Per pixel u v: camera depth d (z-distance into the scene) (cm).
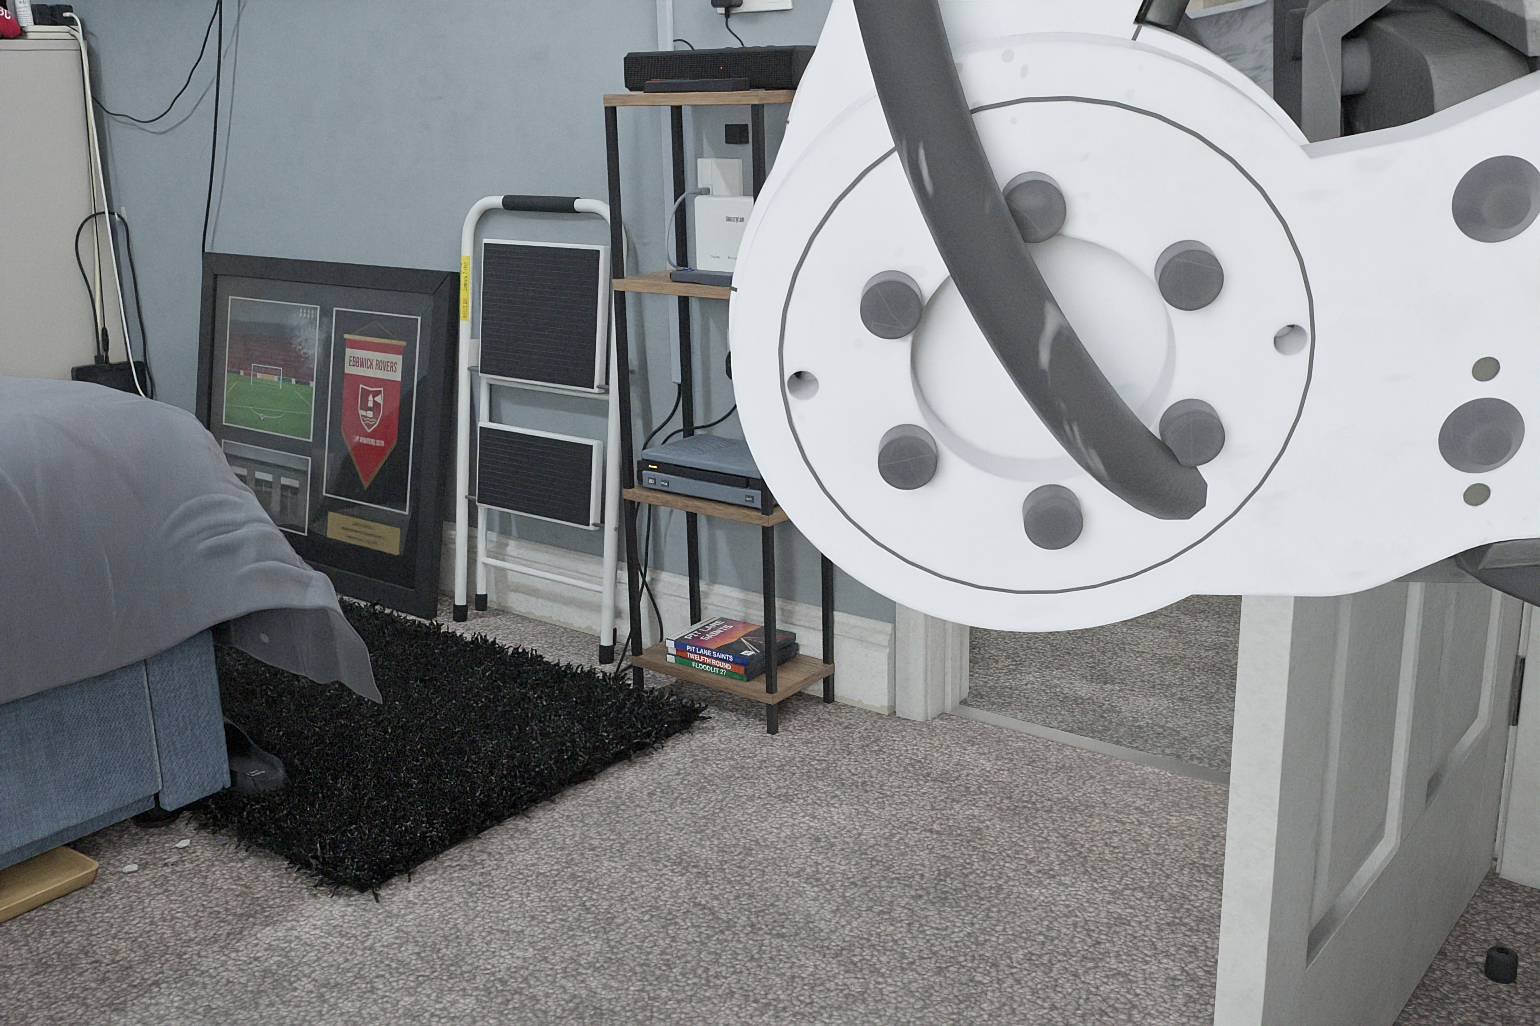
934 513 14.6
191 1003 171.8
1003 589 14.9
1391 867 150.2
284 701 246.5
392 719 240.7
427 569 294.4
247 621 215.5
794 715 247.1
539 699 245.8
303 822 206.4
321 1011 169.8
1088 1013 166.3
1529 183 12.6
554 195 269.0
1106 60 12.6
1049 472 14.5
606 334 265.4
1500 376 13.5
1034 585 14.9
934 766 227.4
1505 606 175.6
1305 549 14.4
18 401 200.0
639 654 255.1
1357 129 15.6
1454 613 157.2
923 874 196.5
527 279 273.3
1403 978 162.1
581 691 251.2
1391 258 13.1
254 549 194.4
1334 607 121.6
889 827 209.1
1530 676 184.2
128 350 360.3
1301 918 127.3
